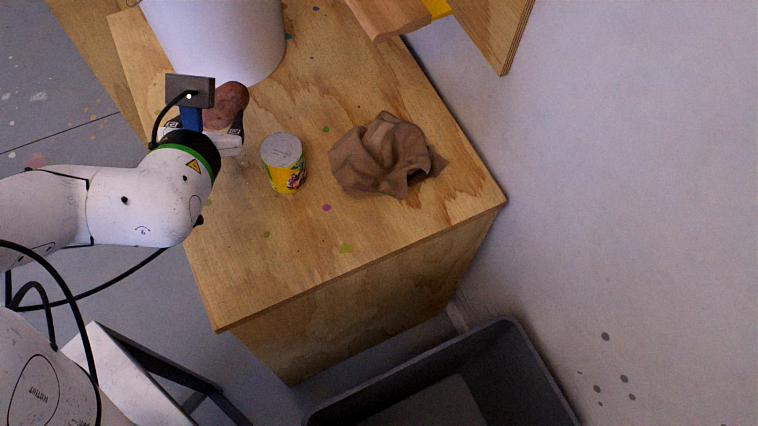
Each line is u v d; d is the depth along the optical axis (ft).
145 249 6.010
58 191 1.997
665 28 1.772
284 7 3.975
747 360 2.012
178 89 2.476
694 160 1.881
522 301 3.838
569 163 2.613
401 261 3.373
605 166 2.362
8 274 1.994
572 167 2.602
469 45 3.074
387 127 3.103
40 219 1.859
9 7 7.629
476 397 5.282
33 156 6.516
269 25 3.325
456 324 5.600
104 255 5.965
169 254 5.991
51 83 7.025
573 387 3.599
